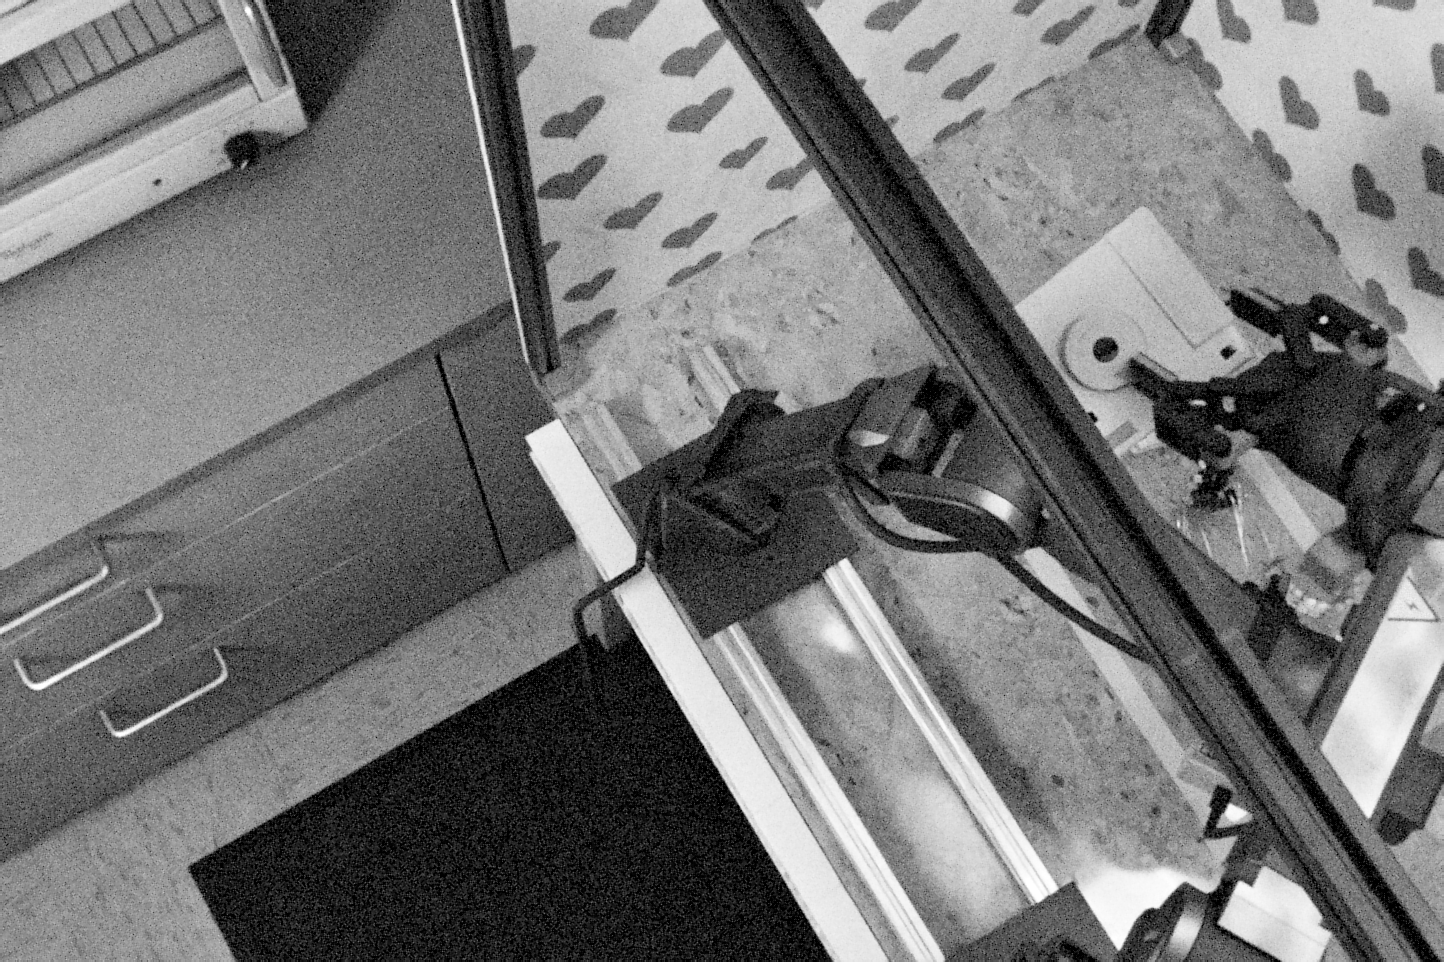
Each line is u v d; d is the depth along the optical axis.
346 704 2.242
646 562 1.371
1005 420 0.509
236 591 1.735
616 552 1.372
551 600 2.286
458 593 2.147
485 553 2.066
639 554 1.321
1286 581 1.315
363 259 1.437
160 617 1.598
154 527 1.498
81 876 2.176
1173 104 1.489
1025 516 0.955
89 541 1.447
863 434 1.011
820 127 0.529
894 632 1.336
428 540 1.914
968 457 0.965
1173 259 1.131
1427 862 1.315
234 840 2.191
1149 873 1.309
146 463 1.385
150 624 1.595
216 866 2.180
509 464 1.842
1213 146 1.478
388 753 2.225
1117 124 1.482
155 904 2.168
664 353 1.416
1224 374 1.131
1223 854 1.313
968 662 1.351
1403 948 0.466
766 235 1.445
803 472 1.099
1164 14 1.471
